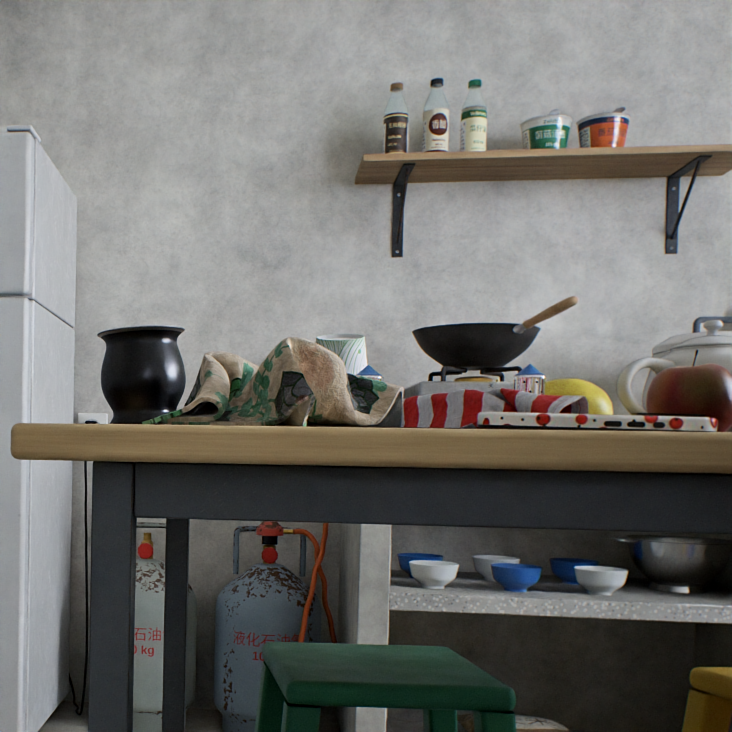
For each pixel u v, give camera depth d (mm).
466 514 682
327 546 2819
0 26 2925
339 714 2707
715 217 2637
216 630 2644
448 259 2746
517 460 625
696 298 2650
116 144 2881
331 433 643
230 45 2822
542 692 2739
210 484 709
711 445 607
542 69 2694
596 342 2692
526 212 2710
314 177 2796
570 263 2696
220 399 712
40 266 2388
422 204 2752
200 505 710
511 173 2647
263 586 2562
